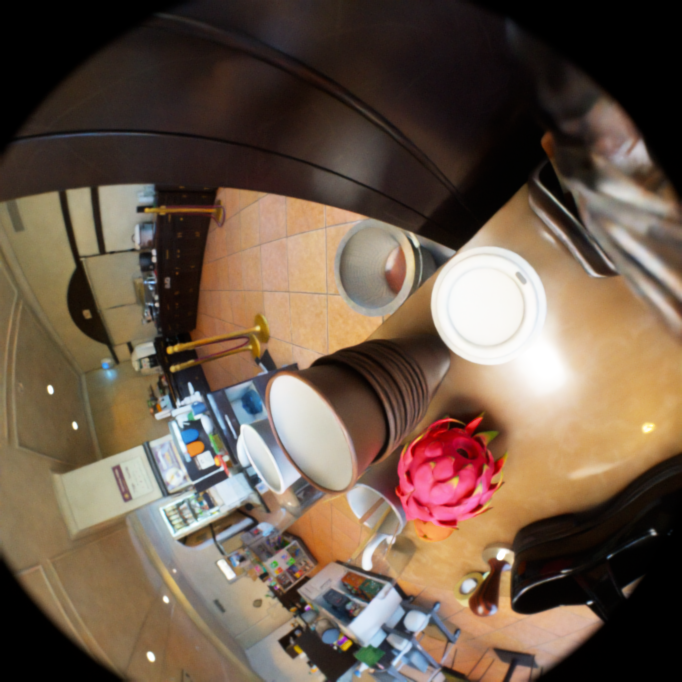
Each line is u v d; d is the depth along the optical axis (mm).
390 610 1580
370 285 779
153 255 2842
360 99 54
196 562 4983
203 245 3119
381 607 1576
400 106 62
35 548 724
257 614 4719
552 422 151
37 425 1646
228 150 56
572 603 72
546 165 77
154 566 3176
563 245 116
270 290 2026
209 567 5078
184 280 3415
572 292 121
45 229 1506
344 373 126
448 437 178
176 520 2352
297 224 1548
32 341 1929
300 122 57
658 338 71
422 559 311
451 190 128
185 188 2121
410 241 547
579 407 130
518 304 107
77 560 1204
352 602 1758
